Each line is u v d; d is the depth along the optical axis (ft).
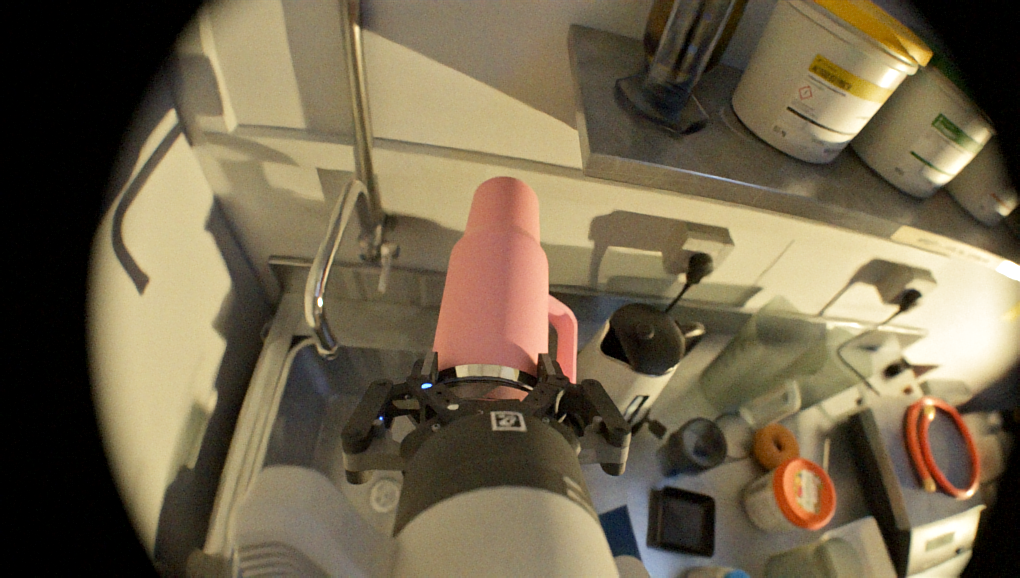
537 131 1.672
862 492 2.526
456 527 0.353
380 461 0.590
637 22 1.330
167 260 1.522
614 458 0.663
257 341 2.409
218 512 1.695
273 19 1.221
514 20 1.313
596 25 1.337
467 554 0.324
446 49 1.380
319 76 1.414
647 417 2.340
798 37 0.926
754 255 2.366
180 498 1.653
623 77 1.151
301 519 0.312
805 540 2.266
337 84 1.448
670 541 2.108
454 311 0.997
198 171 1.654
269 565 0.308
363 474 0.593
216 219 1.855
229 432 2.124
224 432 2.071
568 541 0.356
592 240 2.215
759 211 1.996
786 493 2.013
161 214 1.445
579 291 2.525
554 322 1.335
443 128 1.639
